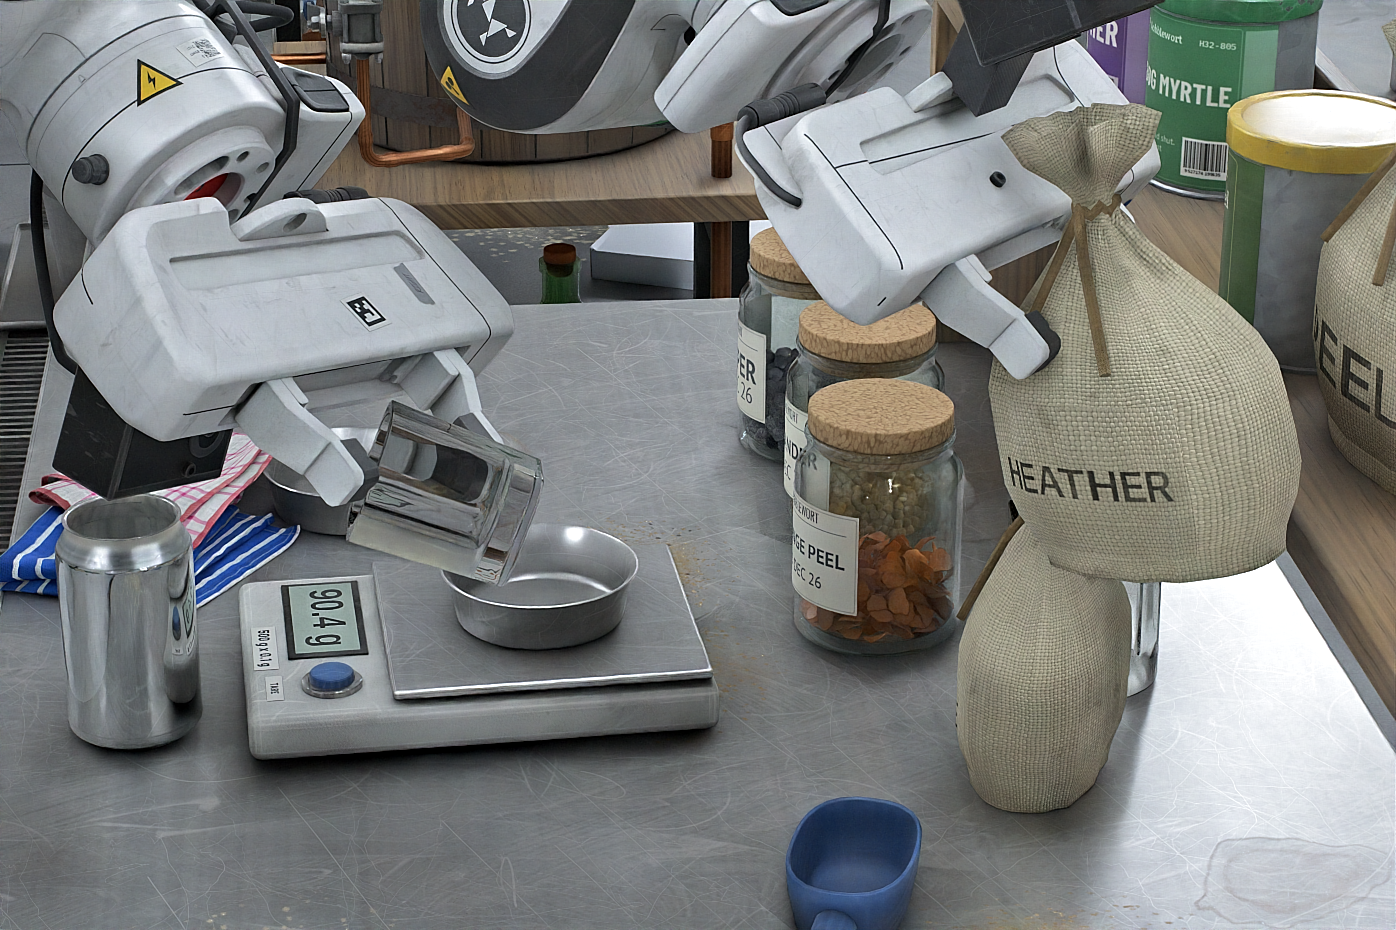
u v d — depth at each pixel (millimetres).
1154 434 1202
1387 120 1394
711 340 2148
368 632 1689
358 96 3213
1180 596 1802
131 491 1270
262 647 1672
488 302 1302
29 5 1190
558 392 2066
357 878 1524
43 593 1789
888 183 1208
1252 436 1198
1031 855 1546
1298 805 1591
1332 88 1643
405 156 3252
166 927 1484
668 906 1503
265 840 1555
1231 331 1208
